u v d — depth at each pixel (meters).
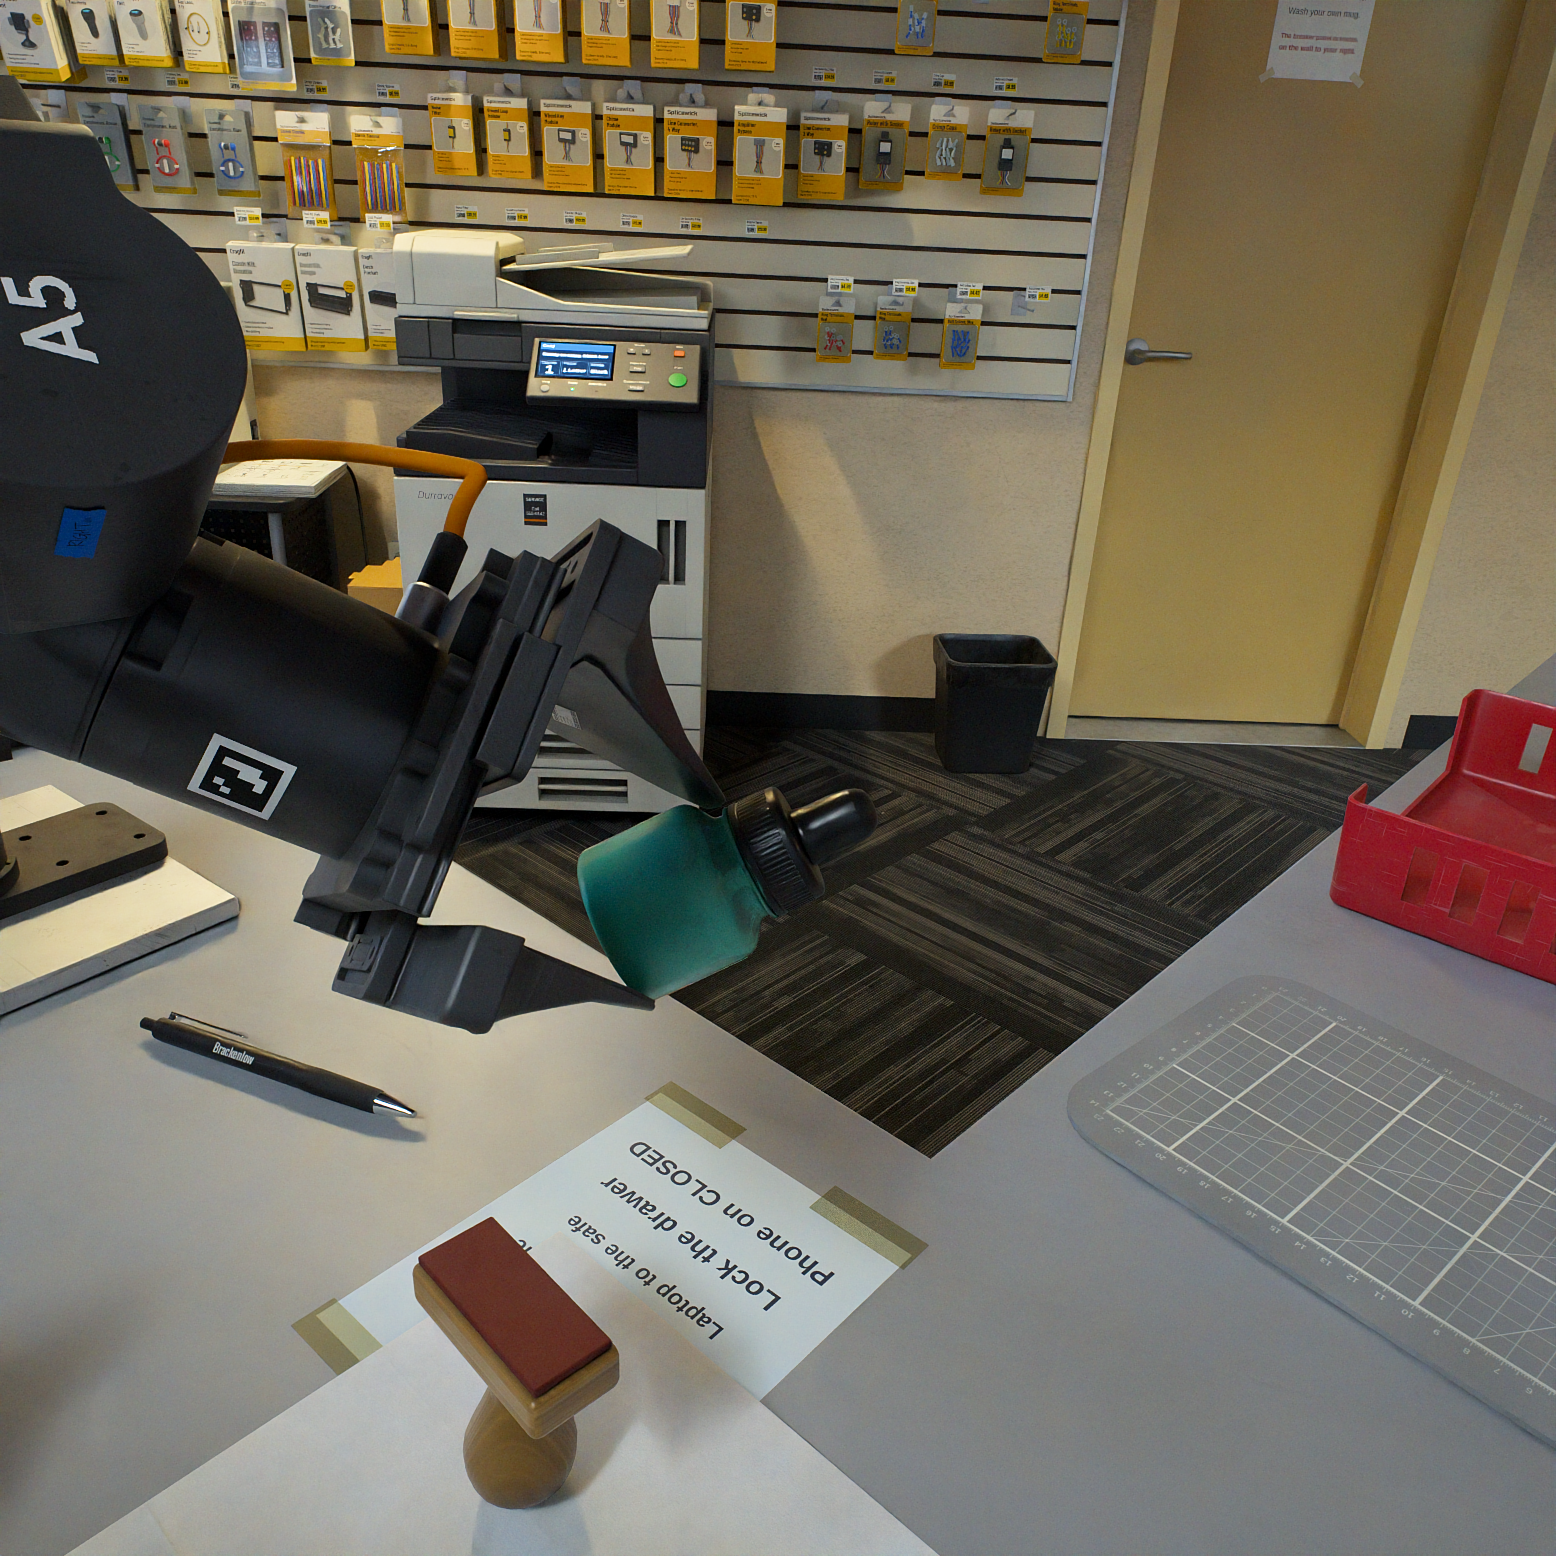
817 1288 0.439
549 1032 0.564
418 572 2.486
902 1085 2.029
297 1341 0.409
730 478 3.070
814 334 2.912
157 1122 0.499
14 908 0.608
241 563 0.263
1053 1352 0.419
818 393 2.988
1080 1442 0.389
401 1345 0.408
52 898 0.621
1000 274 2.866
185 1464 0.369
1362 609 3.397
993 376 2.962
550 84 2.681
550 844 2.709
